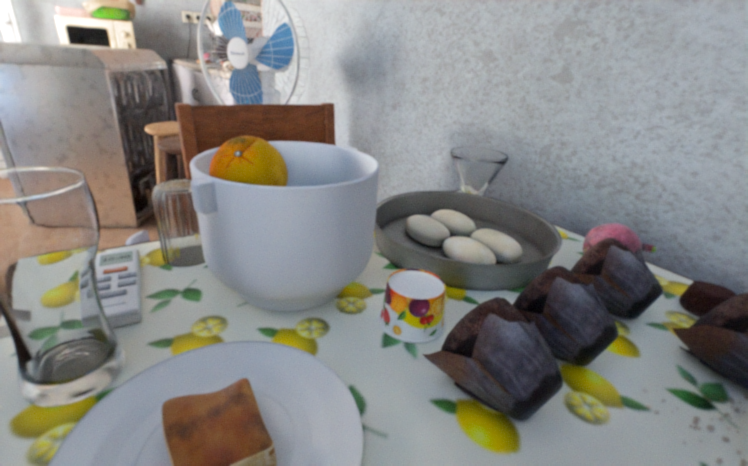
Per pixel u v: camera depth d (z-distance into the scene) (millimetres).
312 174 529
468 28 873
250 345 352
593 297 363
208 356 337
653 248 559
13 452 264
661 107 595
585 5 660
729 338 347
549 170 769
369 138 1289
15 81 1916
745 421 327
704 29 537
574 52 689
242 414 265
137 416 284
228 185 341
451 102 955
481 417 314
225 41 2137
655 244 635
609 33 637
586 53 672
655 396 347
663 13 573
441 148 1013
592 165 697
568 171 736
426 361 369
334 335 395
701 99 553
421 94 1040
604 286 436
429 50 987
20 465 256
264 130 932
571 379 359
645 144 622
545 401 286
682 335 374
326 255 379
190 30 3448
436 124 1012
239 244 364
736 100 523
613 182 672
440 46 953
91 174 2129
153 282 462
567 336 351
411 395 330
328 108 987
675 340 423
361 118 1309
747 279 546
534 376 286
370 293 470
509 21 785
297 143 513
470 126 918
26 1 2837
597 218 706
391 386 338
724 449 301
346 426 282
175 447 240
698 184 573
